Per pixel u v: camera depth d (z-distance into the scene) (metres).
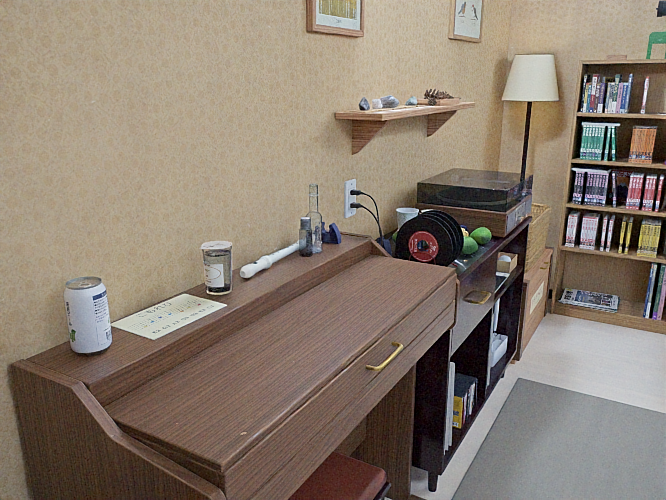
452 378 1.833
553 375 2.631
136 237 1.145
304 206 1.667
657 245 2.970
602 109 2.974
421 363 1.735
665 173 3.061
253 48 1.371
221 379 0.976
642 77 3.007
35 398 0.916
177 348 1.024
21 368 0.916
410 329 1.297
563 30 3.152
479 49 2.859
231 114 1.337
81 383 0.872
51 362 0.937
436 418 1.756
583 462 2.028
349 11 1.699
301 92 1.571
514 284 2.524
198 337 1.068
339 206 1.848
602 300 3.244
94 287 0.934
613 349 2.881
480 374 2.179
